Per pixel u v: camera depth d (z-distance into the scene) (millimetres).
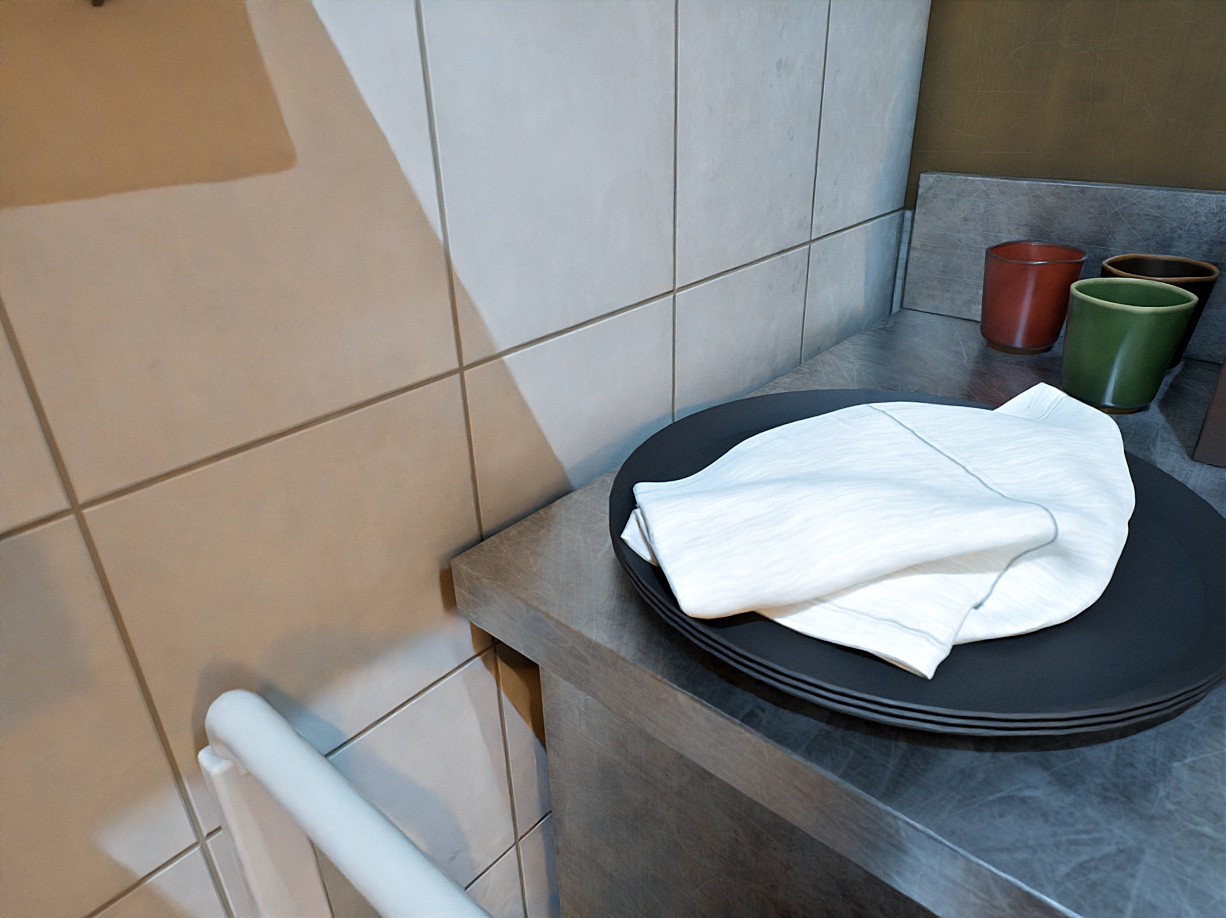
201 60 315
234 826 347
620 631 403
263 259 356
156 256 323
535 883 676
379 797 506
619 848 574
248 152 338
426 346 436
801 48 625
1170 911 266
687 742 374
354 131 371
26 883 354
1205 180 678
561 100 458
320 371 392
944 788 313
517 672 577
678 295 595
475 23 402
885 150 782
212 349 350
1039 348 727
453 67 400
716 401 677
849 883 424
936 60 782
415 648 493
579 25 453
